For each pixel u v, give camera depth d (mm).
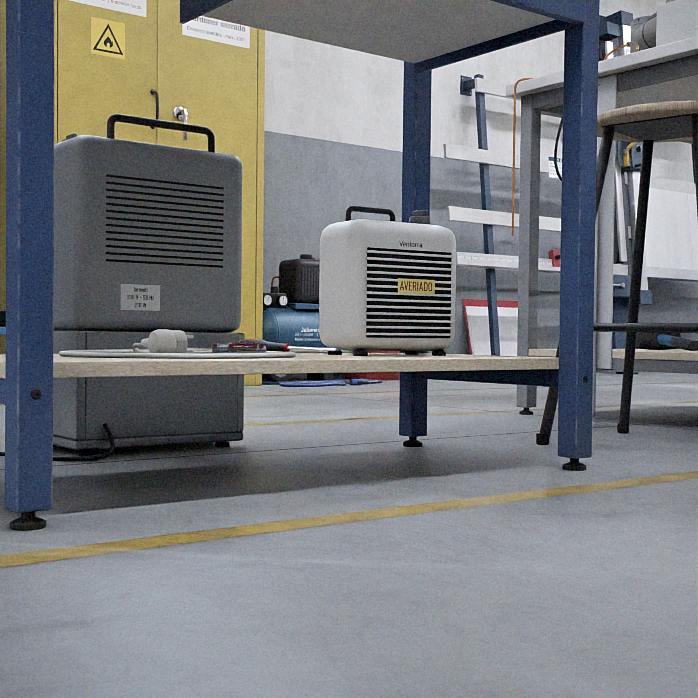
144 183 1811
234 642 720
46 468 1122
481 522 1190
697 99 2853
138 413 1813
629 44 2940
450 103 5477
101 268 1766
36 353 1113
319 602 829
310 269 4555
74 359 1276
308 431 2269
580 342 1650
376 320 1663
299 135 4897
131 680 640
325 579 906
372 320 1659
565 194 1665
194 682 637
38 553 998
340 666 671
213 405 1904
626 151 5971
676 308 6714
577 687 637
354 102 5091
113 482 1473
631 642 732
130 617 780
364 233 1655
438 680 646
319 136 4967
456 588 880
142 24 3853
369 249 1656
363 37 1759
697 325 1873
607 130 2040
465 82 5513
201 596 844
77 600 828
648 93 2786
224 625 761
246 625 762
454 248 1754
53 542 1053
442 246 1735
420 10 1610
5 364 1131
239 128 4115
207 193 1886
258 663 675
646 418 2746
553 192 5980
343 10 1614
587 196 1652
